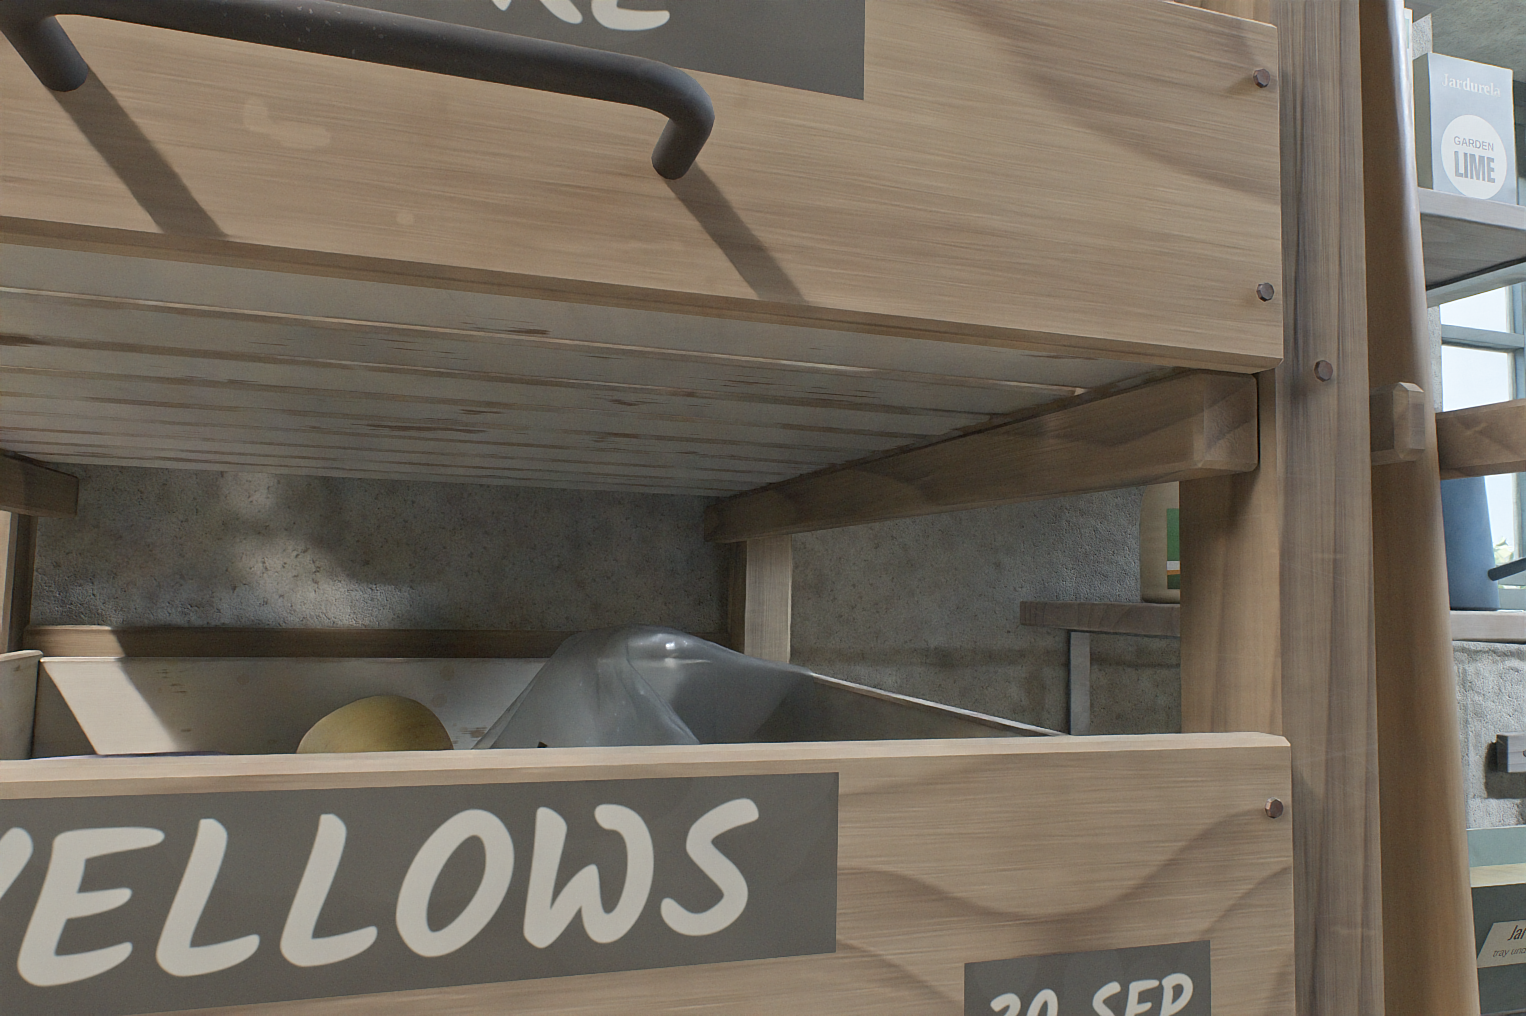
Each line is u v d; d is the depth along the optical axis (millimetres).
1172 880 263
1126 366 310
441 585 775
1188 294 278
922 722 453
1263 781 274
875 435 456
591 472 630
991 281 260
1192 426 290
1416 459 322
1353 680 296
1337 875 289
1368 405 305
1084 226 270
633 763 224
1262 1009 269
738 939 228
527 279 226
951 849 245
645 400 384
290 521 747
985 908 247
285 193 211
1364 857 292
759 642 784
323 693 694
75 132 201
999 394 357
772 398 382
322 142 214
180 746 666
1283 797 276
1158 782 264
